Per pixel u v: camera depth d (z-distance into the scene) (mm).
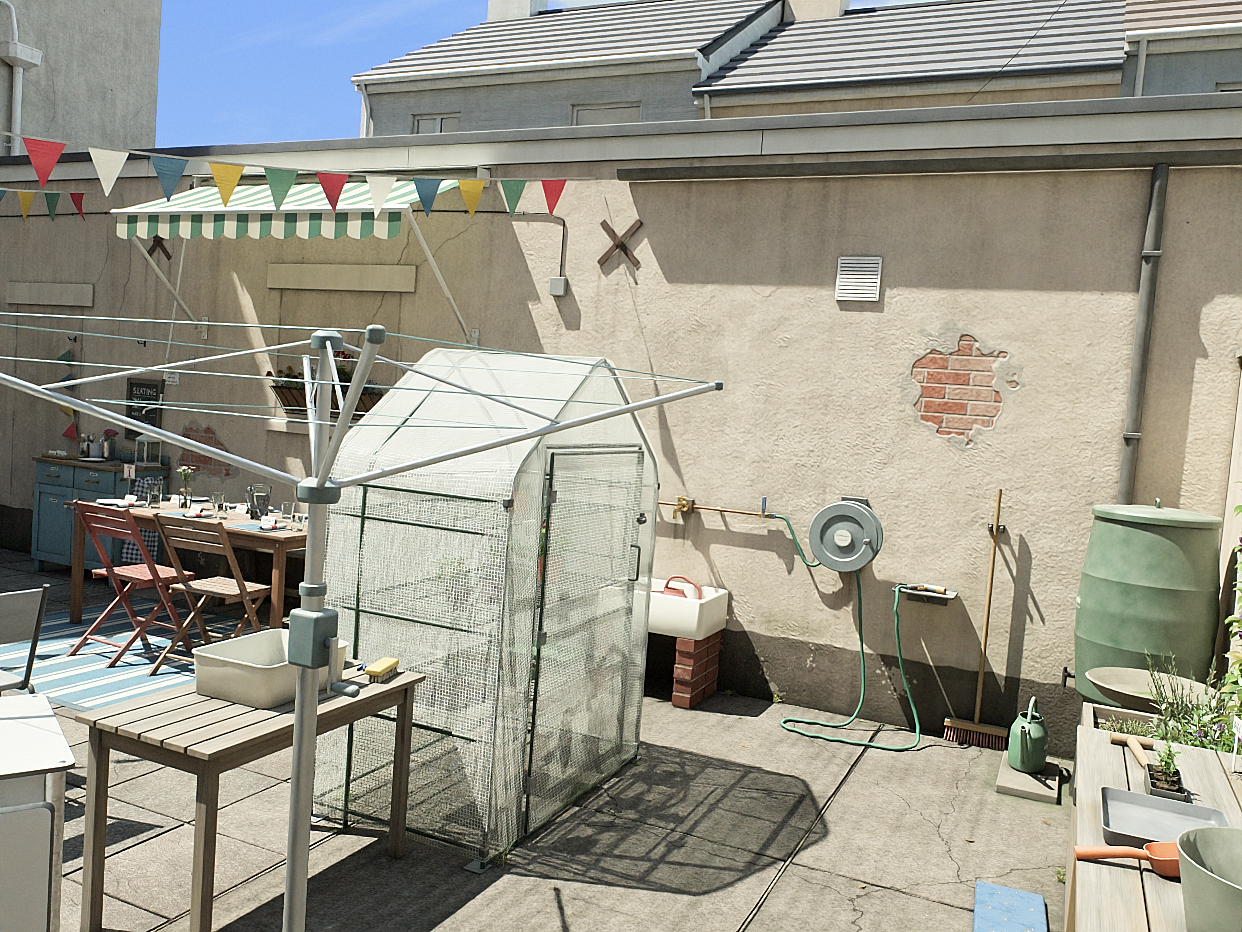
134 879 3075
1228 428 4588
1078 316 4837
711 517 5650
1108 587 4215
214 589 5195
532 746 3488
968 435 5062
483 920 2992
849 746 4851
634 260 5802
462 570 3572
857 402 5291
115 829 3397
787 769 4472
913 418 5173
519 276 6132
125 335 7583
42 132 9088
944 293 5093
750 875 3414
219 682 2921
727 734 4890
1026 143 4894
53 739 1853
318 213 5779
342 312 6711
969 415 5058
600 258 5884
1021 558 4972
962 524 5085
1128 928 1474
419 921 2958
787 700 5492
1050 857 3747
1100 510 4300
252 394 7064
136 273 7517
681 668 5242
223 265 7148
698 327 5654
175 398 7380
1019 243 4939
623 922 3043
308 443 6863
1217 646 4417
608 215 5871
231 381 7144
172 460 7409
